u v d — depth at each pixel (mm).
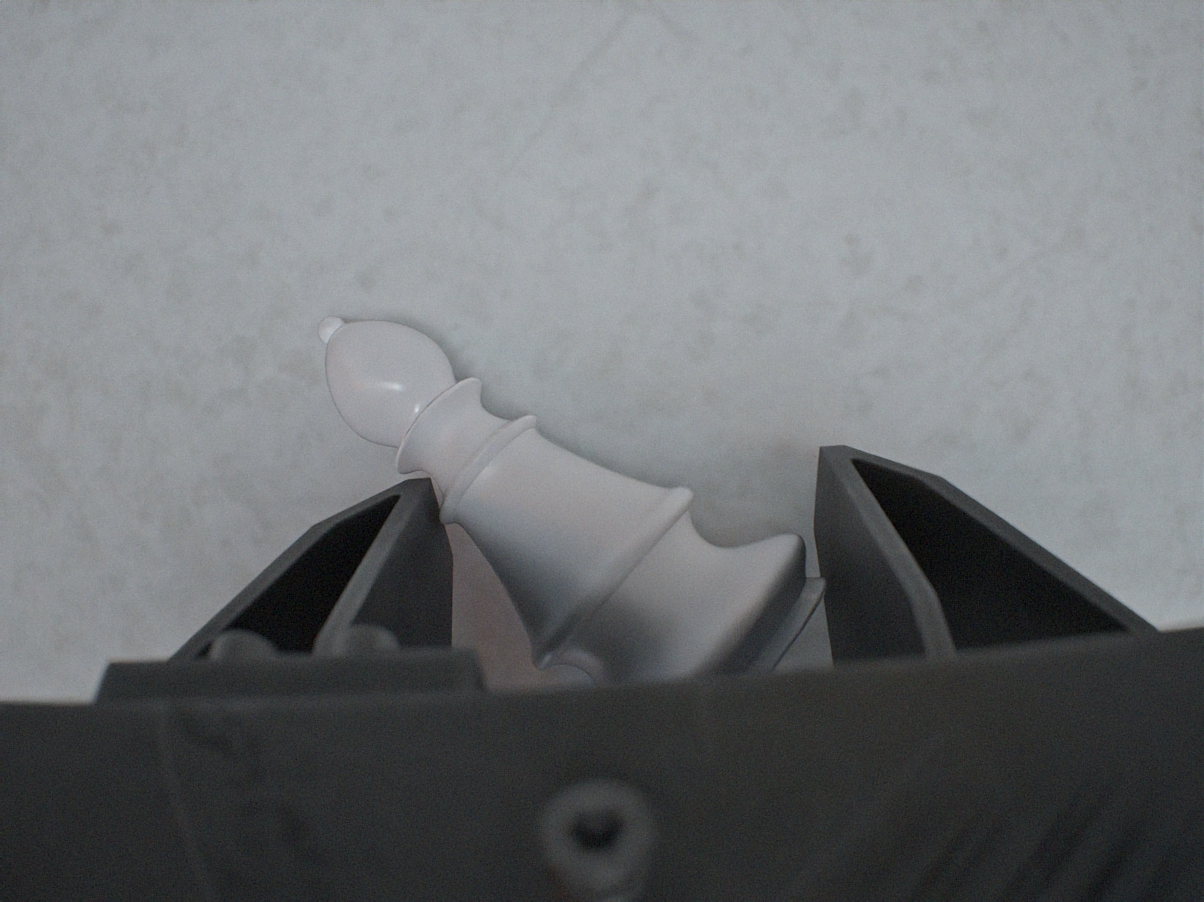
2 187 126
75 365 128
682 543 108
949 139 123
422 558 107
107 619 133
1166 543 128
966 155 123
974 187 123
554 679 132
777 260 125
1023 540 91
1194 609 129
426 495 112
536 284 126
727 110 123
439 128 124
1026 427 127
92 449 130
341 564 106
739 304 126
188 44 123
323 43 123
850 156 123
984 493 128
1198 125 121
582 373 127
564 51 122
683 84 123
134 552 131
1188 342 125
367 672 52
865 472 107
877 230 124
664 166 124
